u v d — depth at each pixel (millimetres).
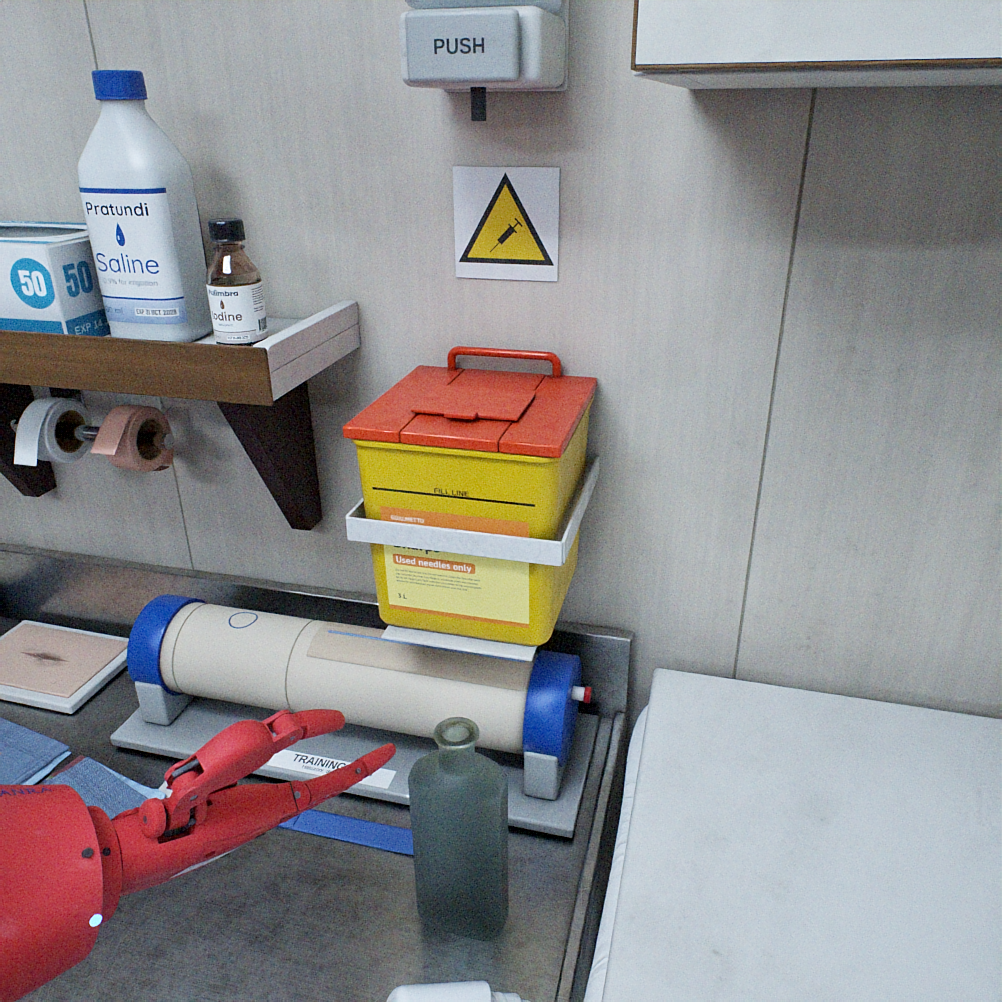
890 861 577
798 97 600
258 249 758
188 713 838
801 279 650
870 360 662
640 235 668
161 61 709
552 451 580
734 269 660
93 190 645
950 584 721
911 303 637
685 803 626
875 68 290
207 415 849
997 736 689
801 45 275
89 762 787
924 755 670
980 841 592
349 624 803
